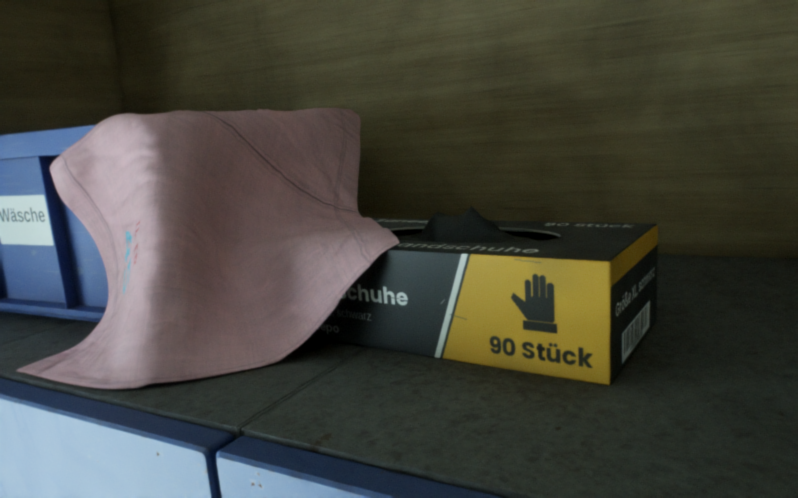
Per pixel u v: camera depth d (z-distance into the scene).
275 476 0.292
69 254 0.545
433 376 0.379
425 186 0.790
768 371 0.352
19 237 0.573
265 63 0.870
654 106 0.640
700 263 0.607
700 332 0.420
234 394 0.374
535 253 0.365
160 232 0.422
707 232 0.642
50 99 0.921
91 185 0.489
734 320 0.439
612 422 0.307
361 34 0.787
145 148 0.447
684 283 0.541
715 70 0.607
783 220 0.607
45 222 0.550
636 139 0.656
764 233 0.617
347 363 0.411
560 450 0.284
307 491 0.283
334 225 0.525
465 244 0.408
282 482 0.290
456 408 0.334
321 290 0.423
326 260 0.429
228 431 0.335
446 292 0.393
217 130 0.492
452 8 0.722
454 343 0.398
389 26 0.766
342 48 0.805
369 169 0.825
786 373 0.347
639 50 0.636
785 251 0.612
